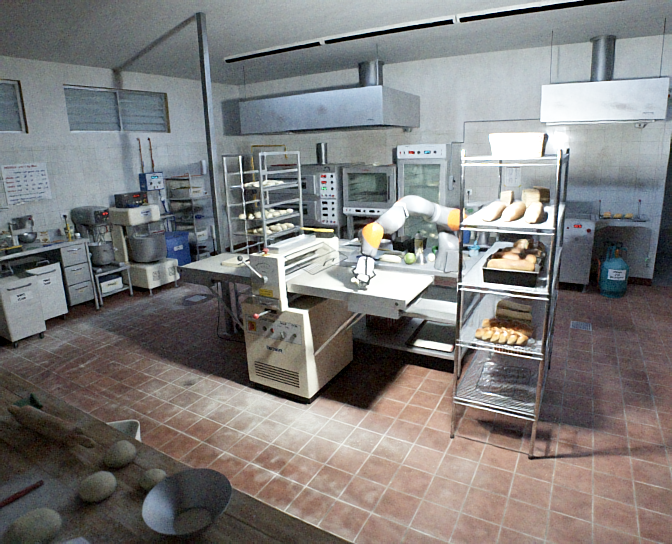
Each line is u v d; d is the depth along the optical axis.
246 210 8.236
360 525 2.018
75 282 4.786
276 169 6.504
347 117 5.321
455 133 6.016
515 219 2.337
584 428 2.643
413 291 2.651
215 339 4.196
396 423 2.809
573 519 1.978
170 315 4.862
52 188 5.067
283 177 6.428
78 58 4.833
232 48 4.908
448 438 2.633
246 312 3.110
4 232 4.502
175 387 3.323
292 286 2.875
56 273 4.600
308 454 2.538
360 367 3.571
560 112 4.571
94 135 5.465
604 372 3.292
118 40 4.233
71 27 3.691
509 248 2.649
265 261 2.857
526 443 2.543
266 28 4.175
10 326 3.954
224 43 4.659
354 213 6.140
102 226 5.126
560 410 2.846
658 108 4.119
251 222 8.269
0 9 3.104
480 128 5.833
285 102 5.710
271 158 7.685
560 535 1.897
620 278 4.794
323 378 3.153
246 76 6.785
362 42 4.907
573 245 5.003
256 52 5.076
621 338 3.857
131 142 5.955
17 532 0.901
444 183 5.414
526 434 2.625
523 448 2.501
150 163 6.270
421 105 6.156
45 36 3.885
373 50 5.334
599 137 5.151
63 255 4.637
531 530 1.936
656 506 2.011
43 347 4.076
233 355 3.850
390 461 2.455
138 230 5.685
